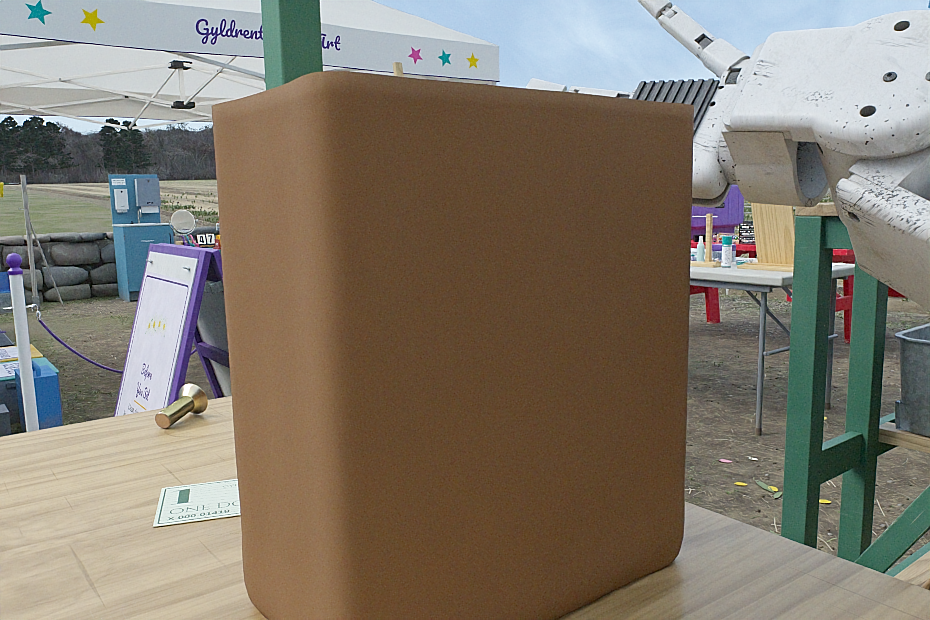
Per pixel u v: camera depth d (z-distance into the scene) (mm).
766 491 2759
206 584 389
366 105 256
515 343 310
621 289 349
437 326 287
